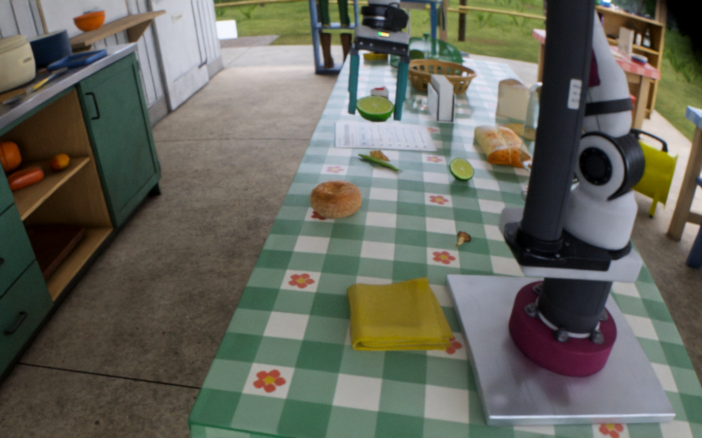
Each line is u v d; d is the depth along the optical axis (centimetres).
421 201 104.0
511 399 62.2
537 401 61.2
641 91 237.4
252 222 254.5
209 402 72.7
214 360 78.4
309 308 83.5
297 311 83.4
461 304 76.4
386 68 190.6
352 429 65.7
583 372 61.8
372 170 117.0
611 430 57.6
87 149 219.4
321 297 85.1
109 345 203.8
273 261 94.2
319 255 93.7
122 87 229.7
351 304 79.2
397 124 138.4
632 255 51.1
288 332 80.2
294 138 331.0
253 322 83.0
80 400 185.1
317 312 82.6
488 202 101.3
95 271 244.0
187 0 401.0
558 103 40.4
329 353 75.8
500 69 188.4
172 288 224.1
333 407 68.7
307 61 504.1
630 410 56.9
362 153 124.9
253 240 242.2
